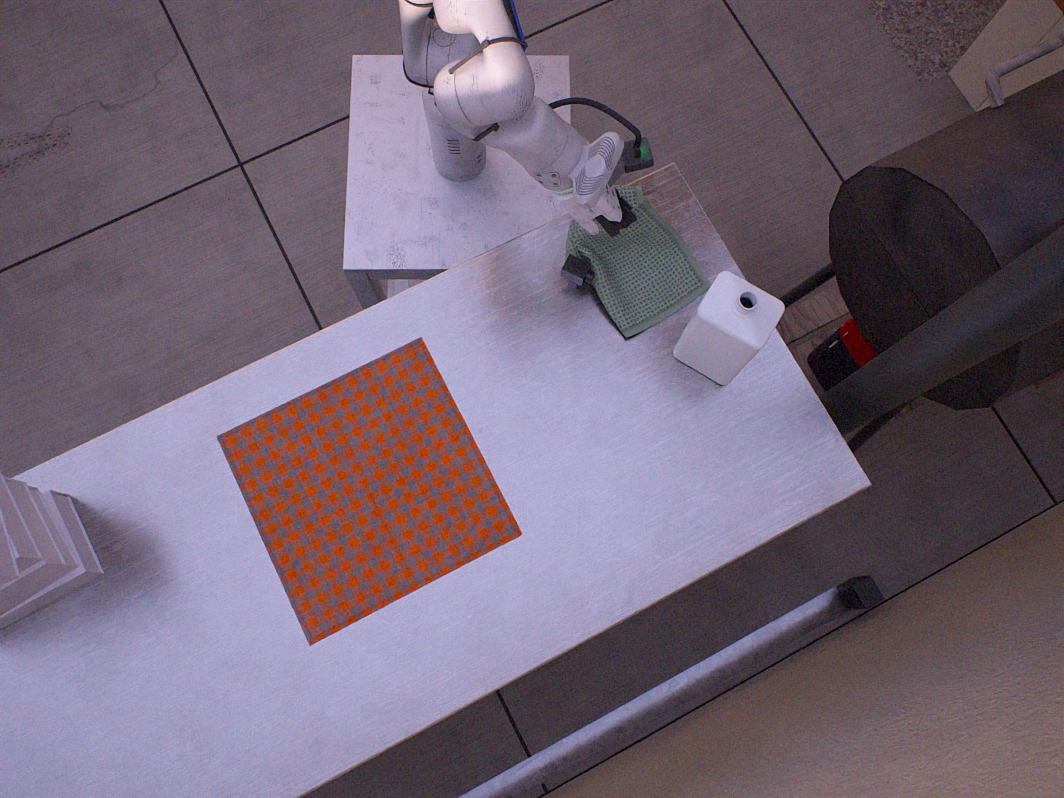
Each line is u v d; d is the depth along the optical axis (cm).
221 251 218.2
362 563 114.0
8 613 107.1
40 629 111.5
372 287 153.1
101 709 109.3
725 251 125.3
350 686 110.4
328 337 121.3
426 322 122.1
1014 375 116.1
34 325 212.8
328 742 108.7
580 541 115.2
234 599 112.7
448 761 190.5
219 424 118.2
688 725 183.0
